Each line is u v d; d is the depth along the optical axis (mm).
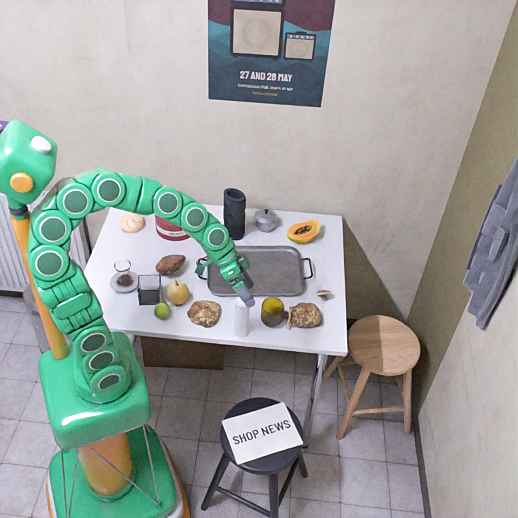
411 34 1929
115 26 2023
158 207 1436
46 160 1294
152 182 1435
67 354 1795
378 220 2469
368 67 2021
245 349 2864
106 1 1968
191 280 2165
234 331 1974
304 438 2432
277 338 1974
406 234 2503
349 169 2312
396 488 2368
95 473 1918
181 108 2212
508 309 1671
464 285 2065
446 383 2166
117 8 1980
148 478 2110
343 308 2079
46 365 1773
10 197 1374
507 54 1857
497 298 1708
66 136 2356
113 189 1374
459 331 2074
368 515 2286
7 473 2380
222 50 2037
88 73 2156
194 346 2656
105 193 1370
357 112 2141
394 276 2678
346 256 2627
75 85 2196
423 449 2383
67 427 1636
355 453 2475
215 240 1515
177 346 2662
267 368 2784
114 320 2017
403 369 2248
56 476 2109
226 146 2304
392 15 1895
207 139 2292
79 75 2166
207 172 2399
